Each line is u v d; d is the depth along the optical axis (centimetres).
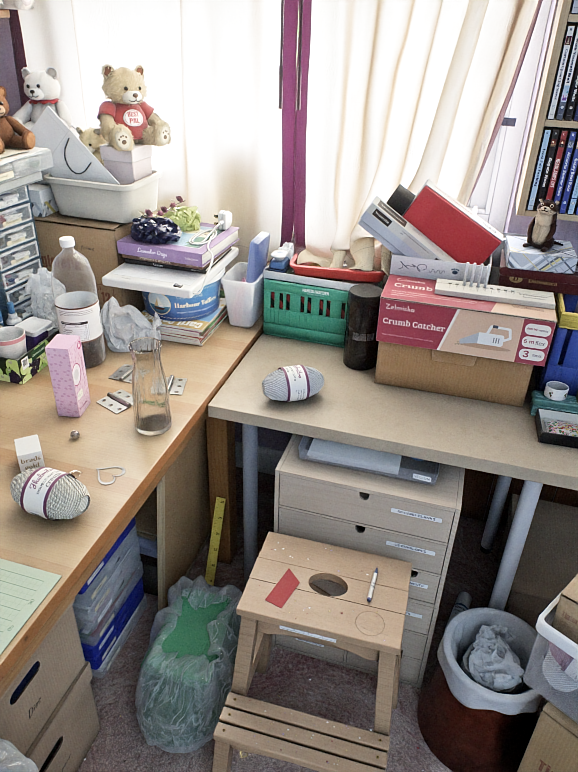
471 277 148.6
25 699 121.6
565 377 148.2
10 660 91.1
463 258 159.3
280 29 152.0
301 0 147.4
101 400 146.8
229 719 134.0
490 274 159.5
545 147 147.3
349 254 177.1
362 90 154.1
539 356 143.0
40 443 132.7
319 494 144.6
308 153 168.2
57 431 136.5
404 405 152.3
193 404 147.0
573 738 121.1
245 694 139.8
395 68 153.6
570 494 207.2
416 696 166.1
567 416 146.6
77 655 138.2
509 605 167.3
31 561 105.2
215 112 169.6
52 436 134.9
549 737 125.8
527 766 133.5
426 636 157.6
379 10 148.2
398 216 156.5
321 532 150.4
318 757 127.8
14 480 113.3
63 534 110.7
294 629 130.1
